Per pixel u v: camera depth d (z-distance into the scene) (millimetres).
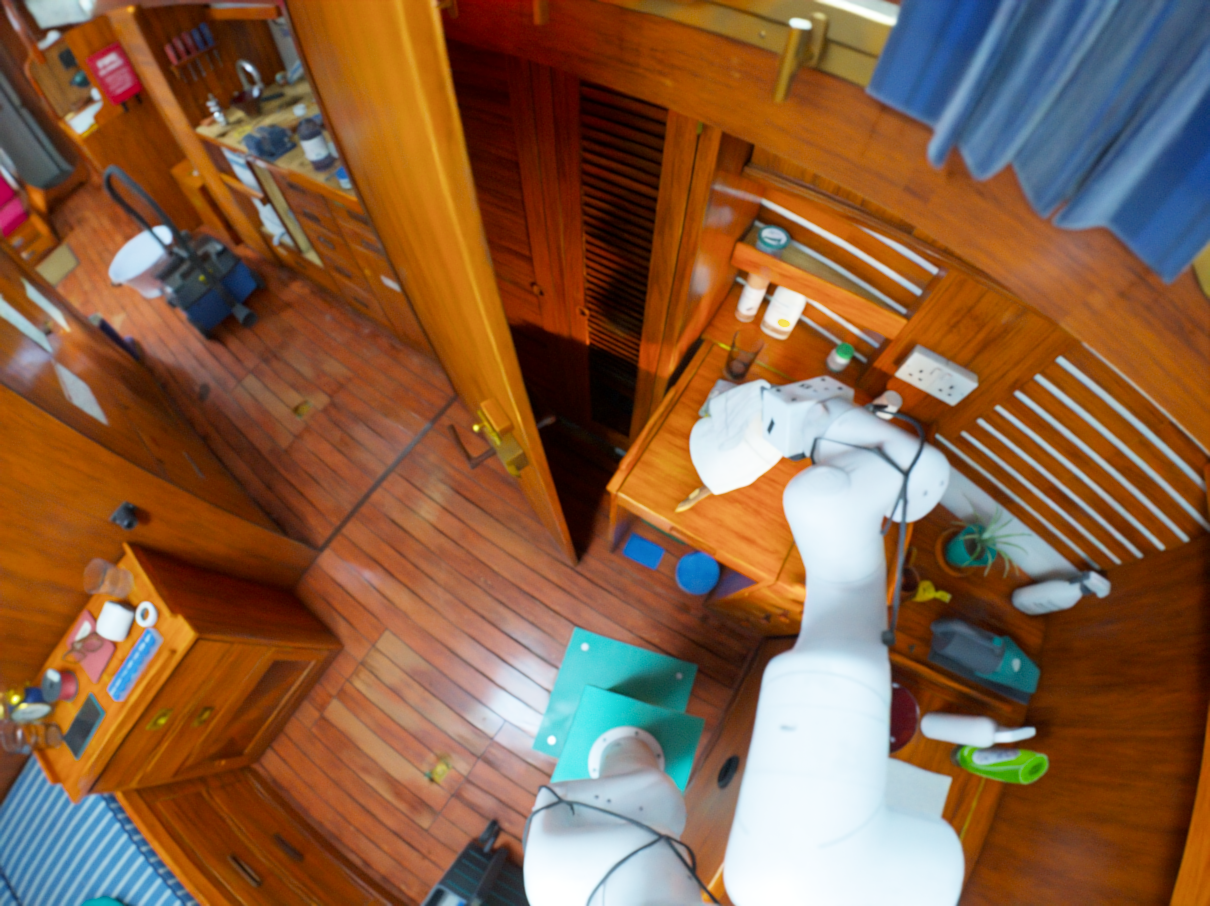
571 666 1329
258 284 2063
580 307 974
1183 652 514
